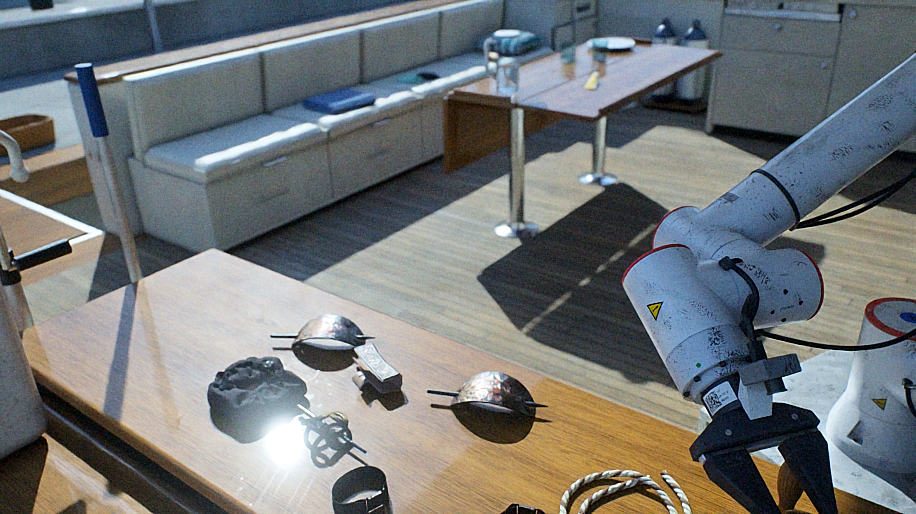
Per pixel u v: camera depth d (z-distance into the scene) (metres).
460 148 3.534
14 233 3.922
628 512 0.901
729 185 4.159
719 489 0.929
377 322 1.316
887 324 1.042
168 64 3.746
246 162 3.499
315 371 1.189
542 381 1.143
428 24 4.928
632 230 3.675
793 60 4.508
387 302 3.125
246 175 3.539
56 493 1.052
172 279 1.493
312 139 3.789
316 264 3.468
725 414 0.665
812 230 3.600
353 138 4.044
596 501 0.919
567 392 1.116
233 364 1.157
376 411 1.092
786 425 0.664
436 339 1.259
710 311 0.711
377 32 4.570
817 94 4.497
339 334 1.225
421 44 4.952
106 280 3.400
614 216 3.836
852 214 0.921
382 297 3.165
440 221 3.860
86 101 1.381
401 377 1.129
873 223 3.646
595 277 3.255
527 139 5.038
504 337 2.851
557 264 3.379
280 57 4.040
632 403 2.465
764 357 0.641
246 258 3.552
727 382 0.680
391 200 4.144
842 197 3.948
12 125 5.421
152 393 1.152
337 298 1.398
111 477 1.076
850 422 1.111
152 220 3.772
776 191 0.849
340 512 0.910
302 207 3.869
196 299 1.415
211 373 1.194
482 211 3.958
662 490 0.916
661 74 3.510
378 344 1.252
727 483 0.634
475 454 1.002
